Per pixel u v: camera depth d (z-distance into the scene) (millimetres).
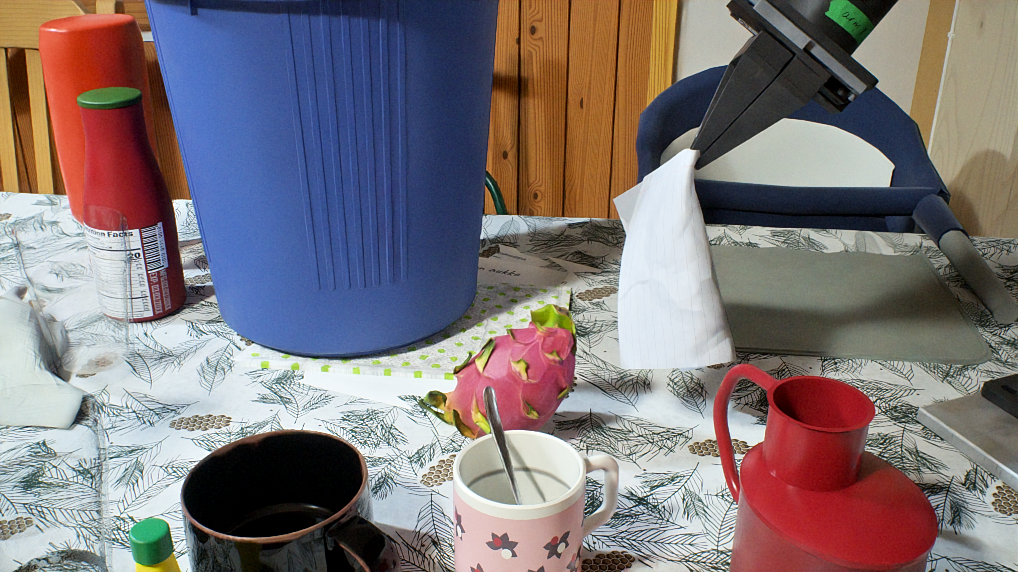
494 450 616
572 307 959
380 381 831
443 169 805
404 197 790
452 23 754
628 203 779
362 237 791
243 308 847
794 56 621
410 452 740
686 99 1317
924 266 1047
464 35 771
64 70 923
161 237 903
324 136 745
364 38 716
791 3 627
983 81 1496
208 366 852
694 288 676
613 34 1779
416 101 759
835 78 660
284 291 815
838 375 845
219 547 555
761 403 804
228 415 783
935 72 1701
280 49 712
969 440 735
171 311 935
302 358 856
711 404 802
